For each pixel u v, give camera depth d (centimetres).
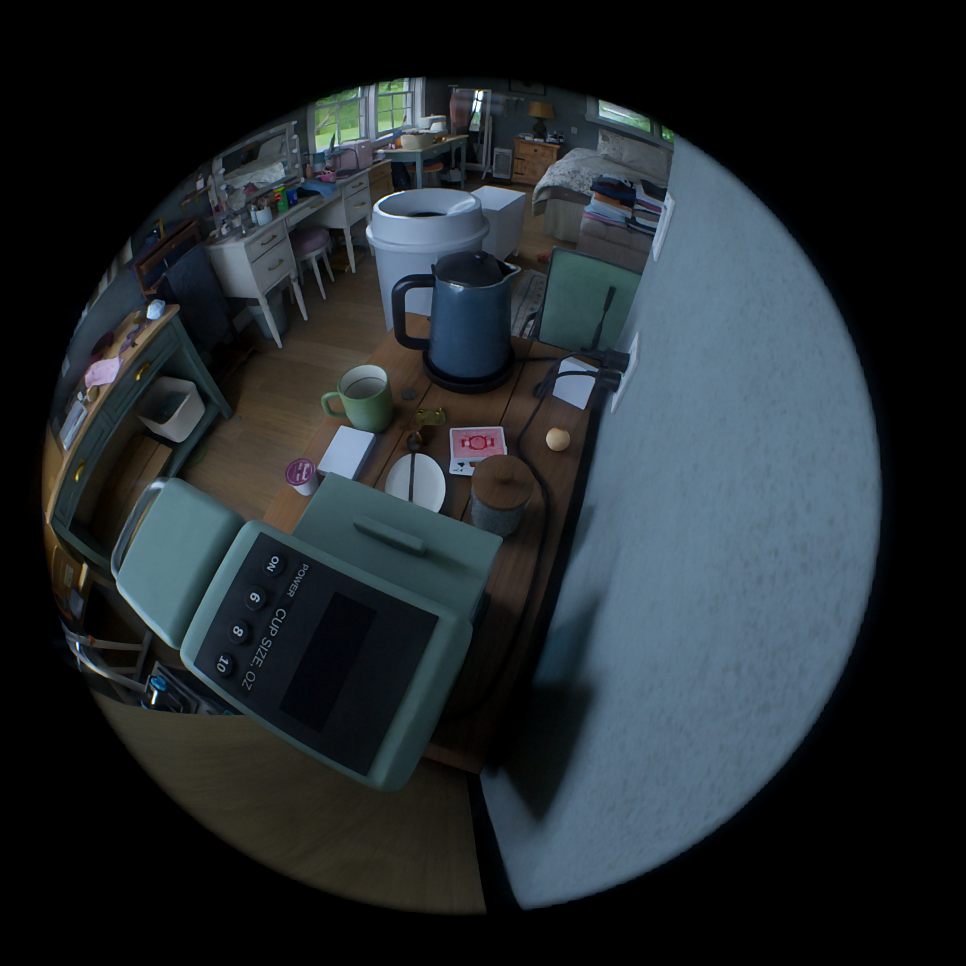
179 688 83.4
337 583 23.3
